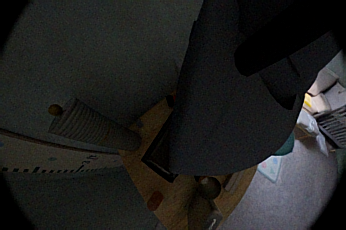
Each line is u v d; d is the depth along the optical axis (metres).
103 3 0.055
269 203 0.342
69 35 0.054
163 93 0.348
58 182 0.119
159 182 0.170
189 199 0.136
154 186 0.165
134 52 0.160
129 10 0.088
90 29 0.071
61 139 0.117
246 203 0.446
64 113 0.057
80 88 0.116
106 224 0.137
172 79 0.331
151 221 0.285
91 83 0.130
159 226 0.269
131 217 0.240
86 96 0.135
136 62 0.182
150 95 0.300
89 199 0.175
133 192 0.419
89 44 0.086
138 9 0.095
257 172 0.600
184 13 0.154
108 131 0.126
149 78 0.247
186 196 0.141
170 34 0.185
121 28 0.105
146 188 0.163
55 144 0.103
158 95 0.333
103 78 0.146
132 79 0.206
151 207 0.132
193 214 0.085
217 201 0.120
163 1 0.105
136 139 0.219
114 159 0.342
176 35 0.199
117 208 0.237
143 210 0.332
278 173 0.479
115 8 0.072
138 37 0.141
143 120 0.295
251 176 0.130
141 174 0.187
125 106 0.244
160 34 0.168
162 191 0.156
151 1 0.094
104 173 0.358
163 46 0.201
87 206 0.145
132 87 0.222
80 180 0.206
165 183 0.167
